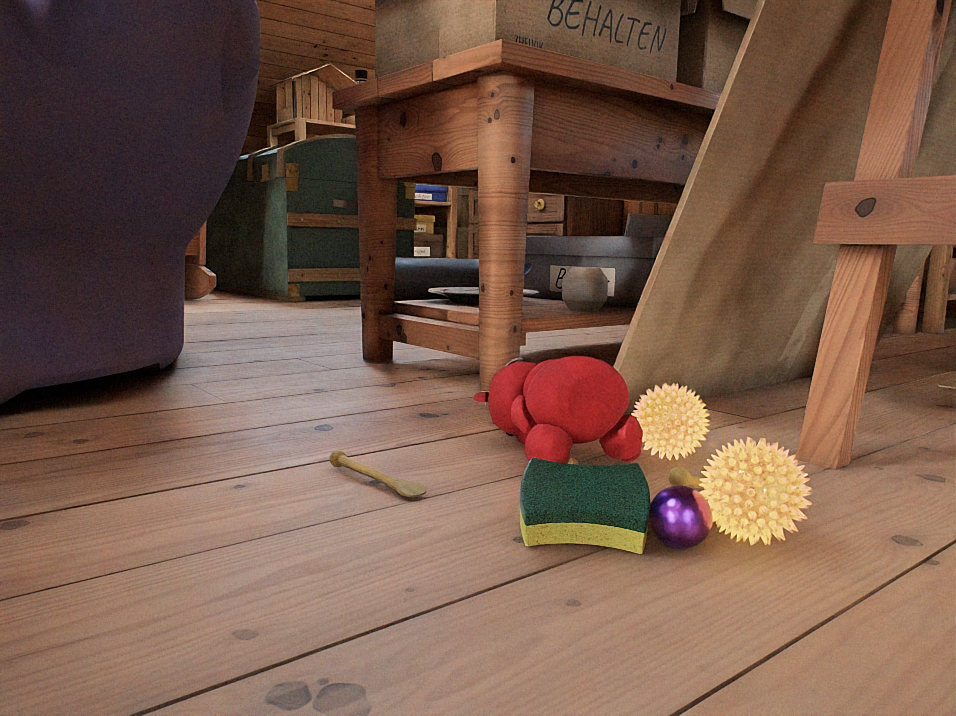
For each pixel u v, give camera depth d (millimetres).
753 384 1081
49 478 619
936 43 703
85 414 843
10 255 805
